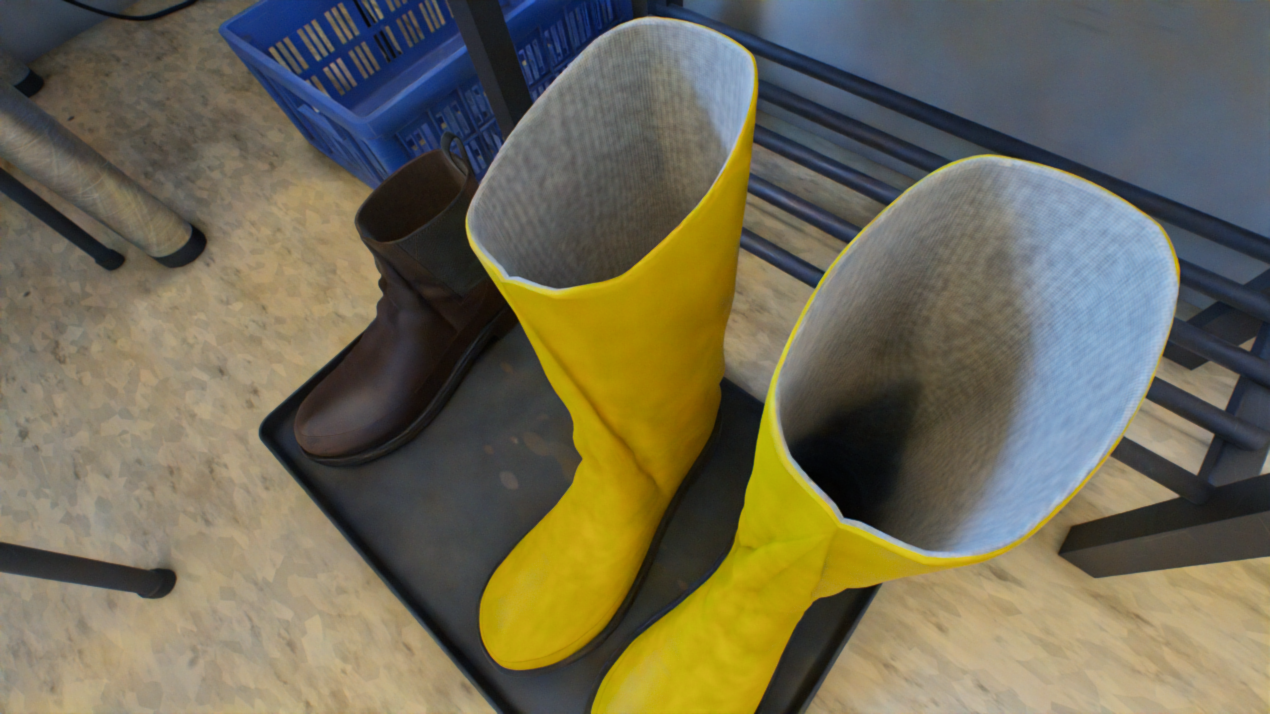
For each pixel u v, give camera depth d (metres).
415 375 0.512
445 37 0.828
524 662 0.407
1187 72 0.414
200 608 0.492
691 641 0.377
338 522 0.493
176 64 0.894
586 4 0.653
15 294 0.689
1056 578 0.442
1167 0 0.392
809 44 0.603
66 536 0.535
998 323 0.212
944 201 0.177
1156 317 0.143
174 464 0.560
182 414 0.587
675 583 0.462
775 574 0.258
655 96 0.239
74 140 0.555
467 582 0.478
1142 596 0.431
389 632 0.468
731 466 0.504
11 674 0.480
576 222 0.269
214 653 0.473
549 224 0.252
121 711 0.459
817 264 0.603
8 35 0.903
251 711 0.450
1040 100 0.494
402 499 0.517
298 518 0.522
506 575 0.431
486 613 0.421
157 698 0.461
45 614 0.502
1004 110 0.520
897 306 0.235
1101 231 0.160
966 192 0.174
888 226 0.172
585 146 0.243
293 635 0.474
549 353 0.222
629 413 0.280
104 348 0.637
